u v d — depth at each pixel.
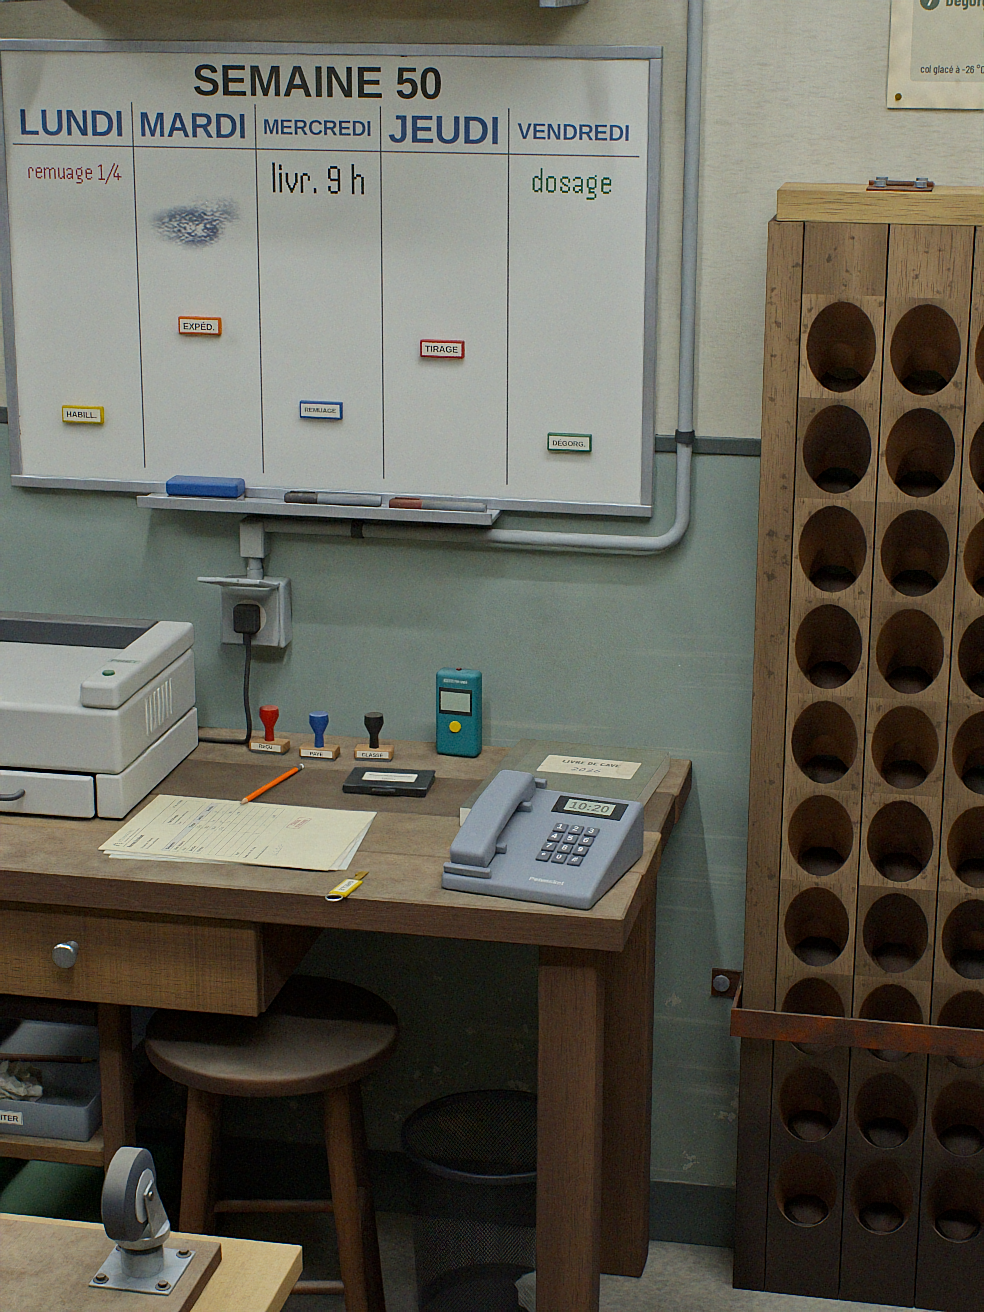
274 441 3.431
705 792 3.459
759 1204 3.489
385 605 3.481
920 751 3.300
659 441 3.333
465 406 3.362
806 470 3.193
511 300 3.310
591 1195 3.033
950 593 3.198
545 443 3.353
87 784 3.169
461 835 2.967
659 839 3.143
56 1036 3.571
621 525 3.380
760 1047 3.424
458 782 3.343
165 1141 3.785
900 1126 3.510
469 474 3.387
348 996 3.278
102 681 3.147
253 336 3.396
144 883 2.997
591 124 3.225
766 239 3.235
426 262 3.319
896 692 3.248
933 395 3.134
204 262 3.382
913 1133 3.412
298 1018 3.210
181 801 3.250
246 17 3.296
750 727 3.420
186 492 3.423
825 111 3.176
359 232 3.327
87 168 3.380
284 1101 3.729
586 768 3.320
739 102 3.195
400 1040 3.661
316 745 3.431
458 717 3.429
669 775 3.376
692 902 3.508
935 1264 3.459
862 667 3.248
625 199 3.242
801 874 3.343
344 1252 3.161
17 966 3.086
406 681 3.505
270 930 3.062
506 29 3.230
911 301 3.108
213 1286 2.098
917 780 3.361
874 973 3.361
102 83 3.343
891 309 3.115
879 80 3.152
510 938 2.918
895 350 3.138
